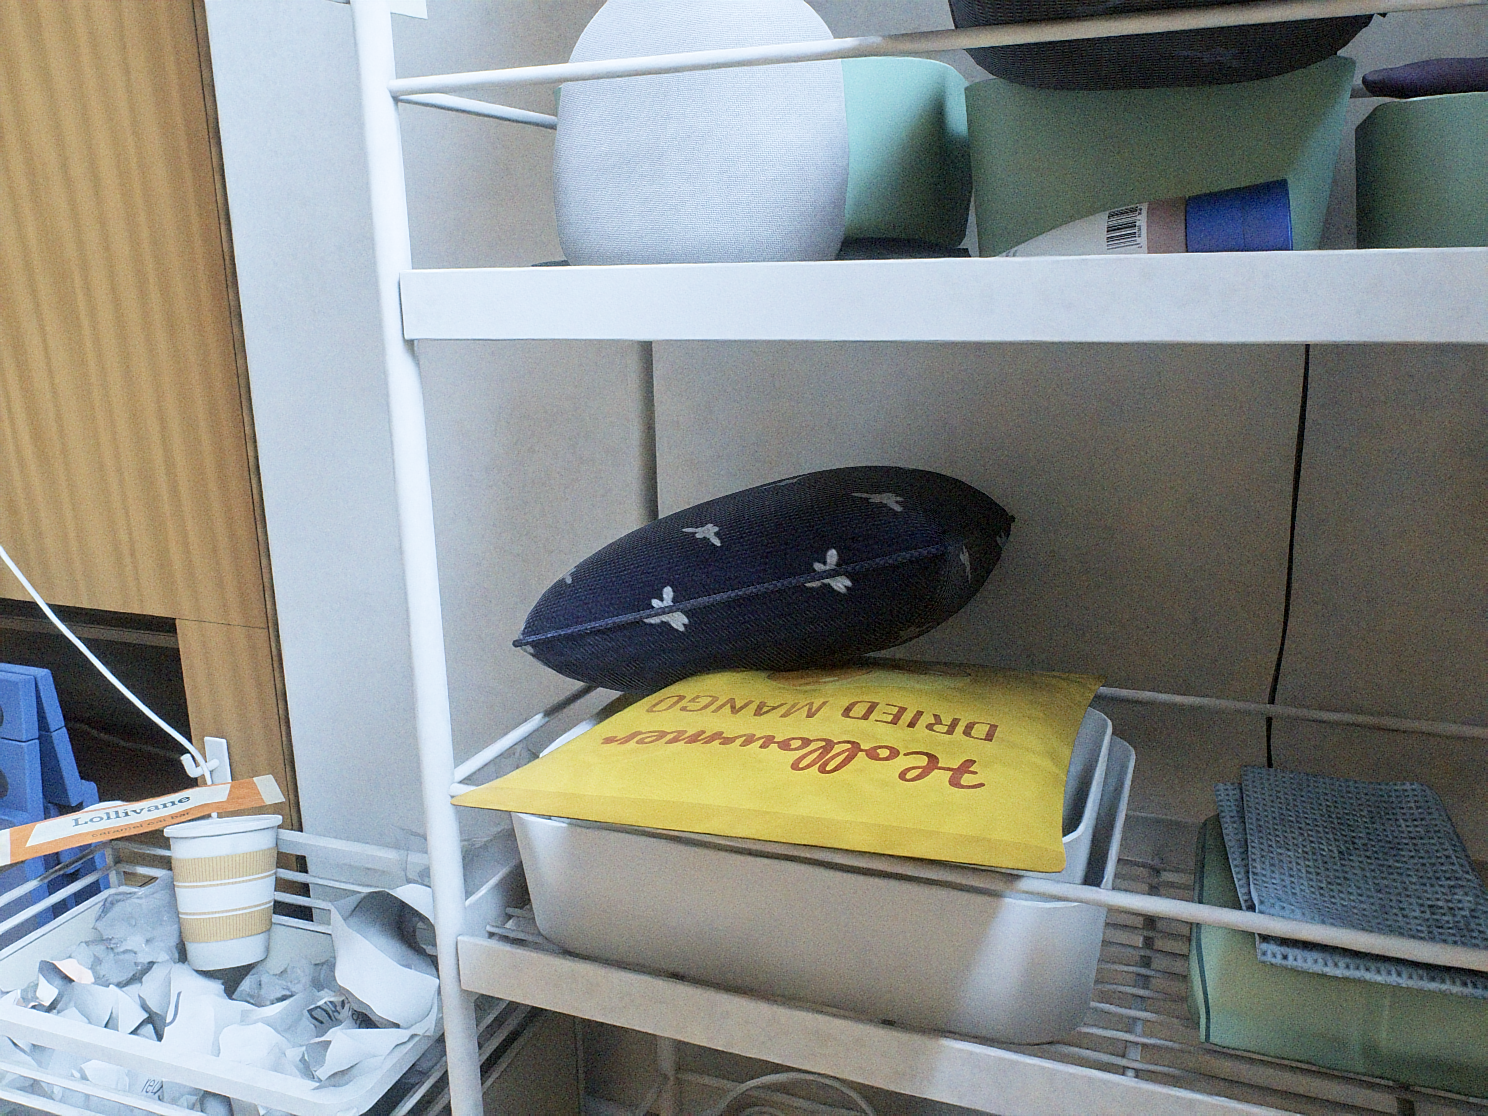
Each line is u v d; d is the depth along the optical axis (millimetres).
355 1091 456
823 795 289
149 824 678
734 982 386
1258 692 497
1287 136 315
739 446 557
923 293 293
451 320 345
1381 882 346
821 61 324
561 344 579
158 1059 477
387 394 360
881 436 531
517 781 311
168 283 738
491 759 419
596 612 414
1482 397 443
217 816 831
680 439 568
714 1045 370
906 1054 345
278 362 645
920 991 360
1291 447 471
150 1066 479
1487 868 432
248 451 744
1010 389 506
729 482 564
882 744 314
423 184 587
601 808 294
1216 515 487
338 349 629
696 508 426
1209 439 481
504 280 335
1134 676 514
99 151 734
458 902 400
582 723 442
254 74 609
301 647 686
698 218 331
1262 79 312
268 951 692
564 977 386
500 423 602
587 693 480
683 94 326
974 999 354
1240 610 492
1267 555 483
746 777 299
